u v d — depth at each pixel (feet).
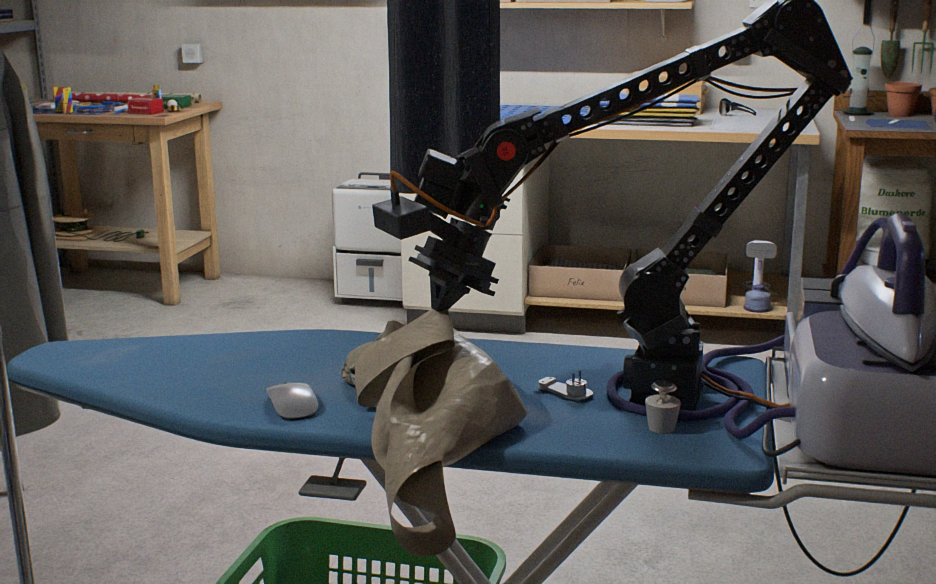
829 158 15.492
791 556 9.459
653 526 9.972
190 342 5.868
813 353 4.444
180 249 16.452
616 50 15.708
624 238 16.436
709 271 15.317
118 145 17.787
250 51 16.875
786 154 15.602
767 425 4.736
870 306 4.512
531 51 15.968
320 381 5.318
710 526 9.964
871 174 14.709
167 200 15.956
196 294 16.900
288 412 4.875
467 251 4.795
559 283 14.864
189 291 17.054
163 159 15.776
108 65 17.439
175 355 5.679
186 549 9.645
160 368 5.501
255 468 11.158
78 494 10.645
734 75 15.457
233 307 16.262
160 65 17.252
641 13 15.495
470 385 4.664
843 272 5.459
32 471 11.127
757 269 14.475
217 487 10.765
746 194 4.819
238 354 5.686
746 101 15.520
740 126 13.774
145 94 17.140
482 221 4.748
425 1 7.327
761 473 4.369
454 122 7.436
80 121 15.700
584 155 16.221
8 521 10.144
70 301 16.606
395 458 4.477
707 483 4.401
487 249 14.619
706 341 14.698
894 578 9.114
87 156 17.960
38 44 17.480
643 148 16.009
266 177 17.392
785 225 15.651
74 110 16.261
